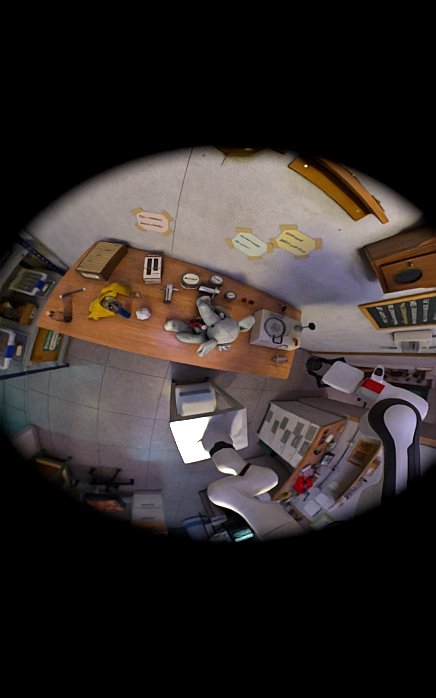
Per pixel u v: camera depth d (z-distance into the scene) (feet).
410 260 0.424
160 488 3.149
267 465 4.588
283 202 0.544
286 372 2.187
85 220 0.643
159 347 1.443
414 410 0.356
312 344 5.056
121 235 1.013
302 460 2.747
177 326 1.414
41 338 1.664
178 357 1.525
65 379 2.614
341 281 1.291
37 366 2.173
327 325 2.805
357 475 2.004
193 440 1.711
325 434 2.892
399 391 0.613
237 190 0.495
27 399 1.806
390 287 0.769
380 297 1.250
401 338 1.759
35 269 1.210
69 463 1.891
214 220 0.841
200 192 0.528
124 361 3.502
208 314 1.134
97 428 2.828
